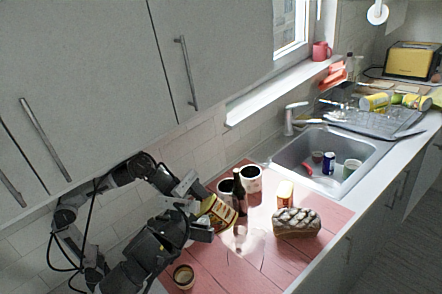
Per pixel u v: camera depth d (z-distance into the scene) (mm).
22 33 472
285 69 1679
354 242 1266
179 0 625
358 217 1051
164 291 968
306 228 970
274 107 1531
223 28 727
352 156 1473
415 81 1757
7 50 467
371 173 1214
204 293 933
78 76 551
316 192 1190
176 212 576
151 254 453
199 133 1253
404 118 1428
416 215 2014
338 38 1689
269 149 1491
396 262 1777
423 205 2068
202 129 1256
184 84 714
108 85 594
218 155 1386
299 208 1011
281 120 1617
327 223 1056
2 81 478
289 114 1480
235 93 883
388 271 1743
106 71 581
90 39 540
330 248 974
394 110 1504
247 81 854
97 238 1113
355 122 1467
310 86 1678
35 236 951
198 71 726
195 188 783
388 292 1648
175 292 956
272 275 937
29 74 499
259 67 864
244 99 1482
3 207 551
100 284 453
